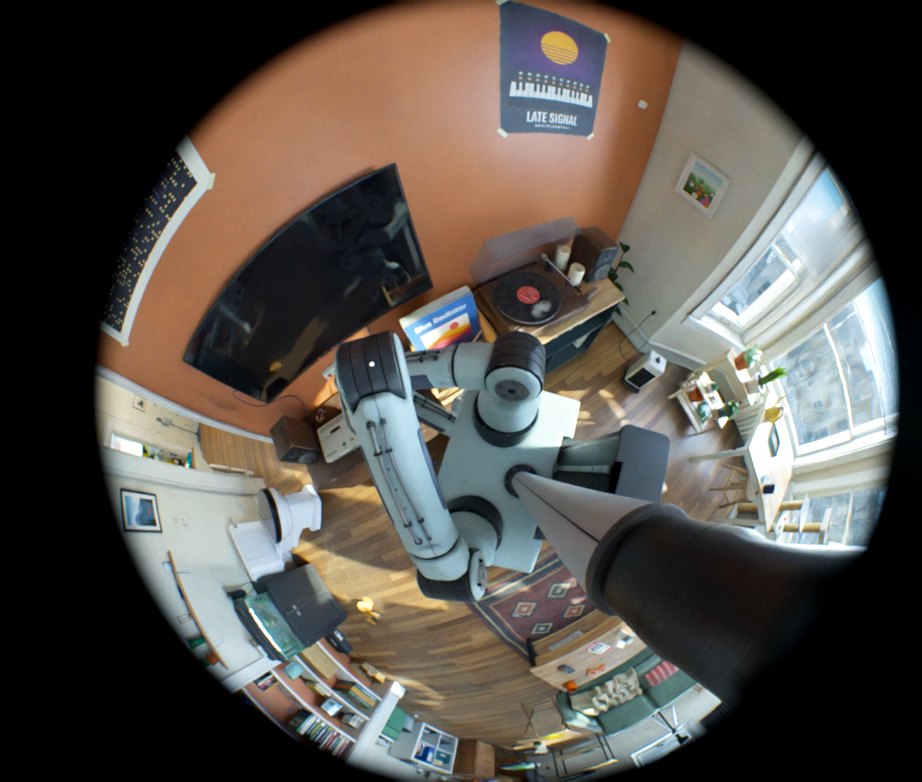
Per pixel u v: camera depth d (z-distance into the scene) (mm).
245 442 1581
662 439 300
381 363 266
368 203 441
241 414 703
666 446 297
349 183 352
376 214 489
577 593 1257
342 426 1032
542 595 1268
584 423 1668
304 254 436
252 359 537
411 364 513
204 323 267
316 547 1327
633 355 1834
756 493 796
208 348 327
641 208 1002
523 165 606
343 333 802
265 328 507
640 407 1696
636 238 1213
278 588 685
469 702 719
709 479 1471
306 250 431
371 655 935
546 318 966
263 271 365
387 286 759
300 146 170
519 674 941
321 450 1032
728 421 1626
